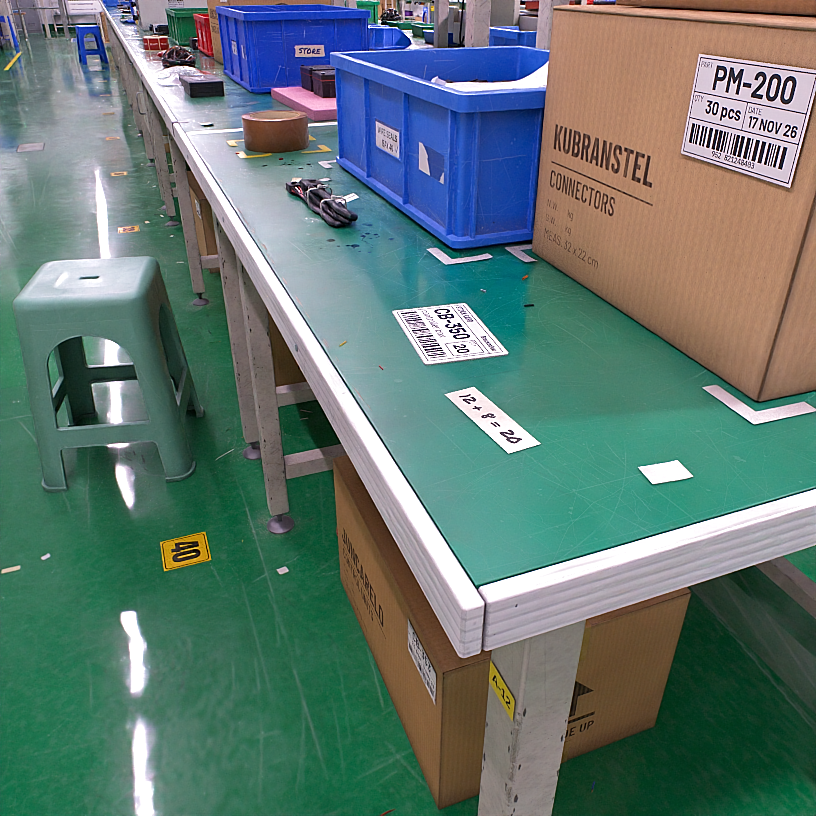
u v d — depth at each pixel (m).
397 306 0.614
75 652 1.296
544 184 0.684
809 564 1.486
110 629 1.342
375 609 1.193
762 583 1.440
